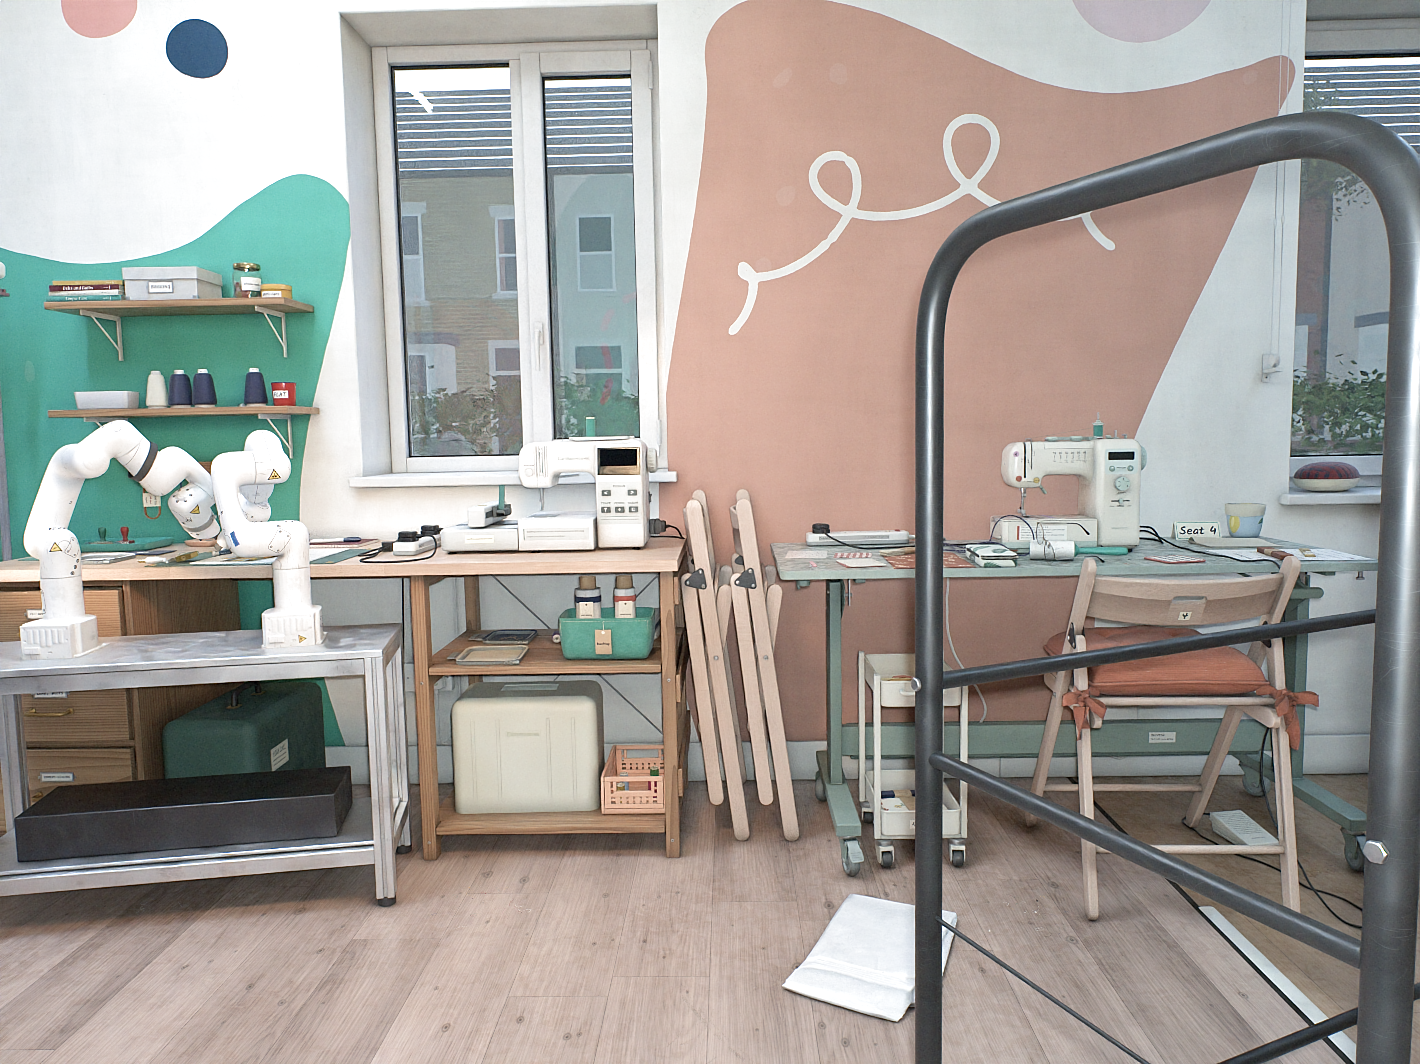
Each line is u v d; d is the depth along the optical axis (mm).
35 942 2143
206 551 2778
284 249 2945
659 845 2586
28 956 2085
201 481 2437
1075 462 2550
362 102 3053
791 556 2577
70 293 2792
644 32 3061
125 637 2419
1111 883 2323
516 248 3181
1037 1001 1853
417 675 2475
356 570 2422
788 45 2859
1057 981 1918
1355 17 3049
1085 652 1157
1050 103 2859
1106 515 2528
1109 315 2912
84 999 1919
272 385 2848
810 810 2804
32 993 1944
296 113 2907
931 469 1033
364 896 2329
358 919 2218
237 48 2893
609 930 2148
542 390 3200
